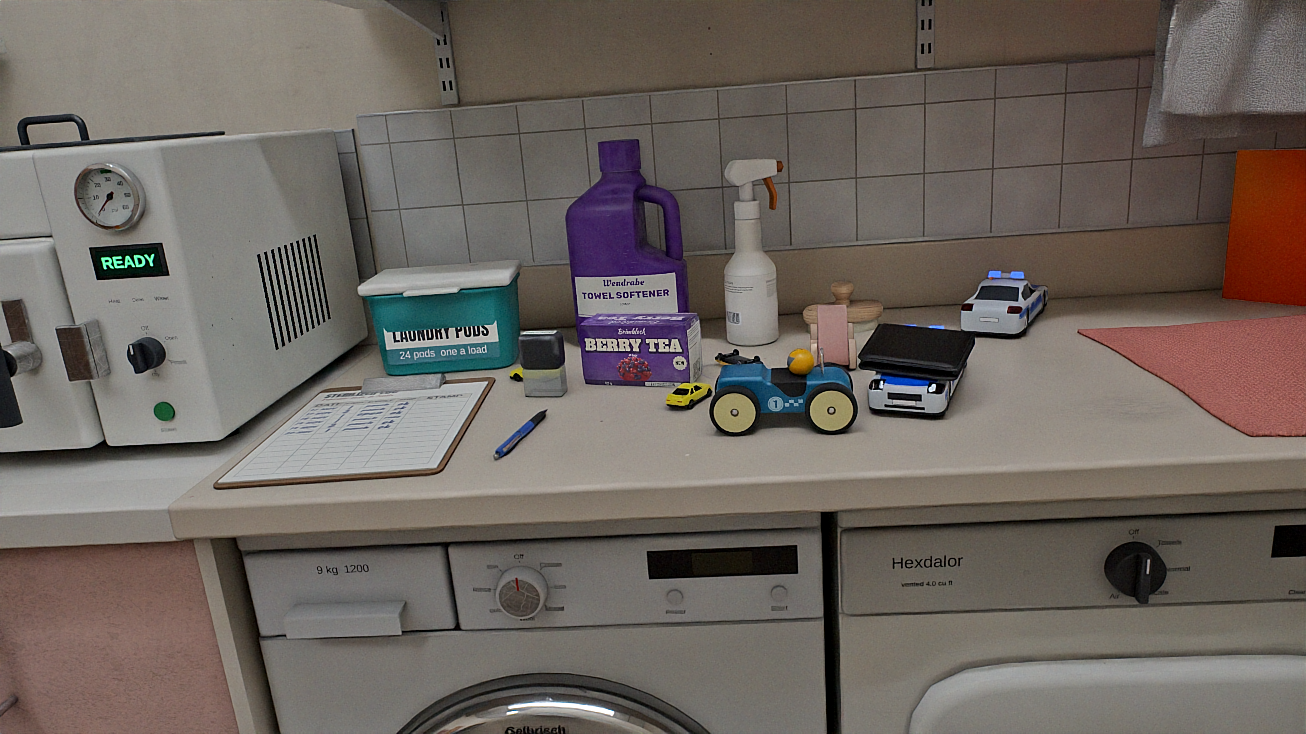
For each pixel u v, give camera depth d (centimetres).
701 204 136.8
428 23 124.1
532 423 97.5
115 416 98.5
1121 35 128.0
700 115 133.1
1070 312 128.8
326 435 99.2
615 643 93.6
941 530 87.1
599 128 134.4
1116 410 90.8
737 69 131.9
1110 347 110.7
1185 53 99.8
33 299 93.5
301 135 122.1
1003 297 120.2
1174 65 100.1
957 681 90.0
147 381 97.1
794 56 131.0
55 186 91.5
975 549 87.3
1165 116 104.9
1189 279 135.2
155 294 94.2
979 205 134.8
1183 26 99.4
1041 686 87.7
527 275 140.1
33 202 95.2
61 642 94.9
